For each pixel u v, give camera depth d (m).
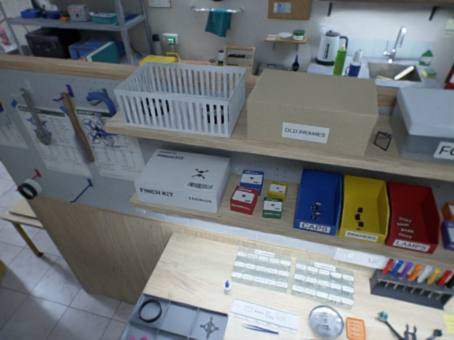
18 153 1.252
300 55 2.732
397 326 0.996
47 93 0.998
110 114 0.935
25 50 3.463
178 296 1.094
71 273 2.160
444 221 0.788
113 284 1.842
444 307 1.037
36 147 1.192
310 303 1.061
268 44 2.745
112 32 3.075
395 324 1.000
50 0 3.034
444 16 2.279
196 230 1.261
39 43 2.971
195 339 0.968
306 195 0.908
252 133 0.671
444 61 2.464
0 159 1.313
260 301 1.071
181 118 0.752
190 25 2.823
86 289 2.001
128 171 1.136
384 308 1.040
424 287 0.998
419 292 1.073
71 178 1.264
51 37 2.894
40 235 2.421
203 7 2.692
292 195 0.916
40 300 2.017
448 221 0.787
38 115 1.073
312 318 1.013
